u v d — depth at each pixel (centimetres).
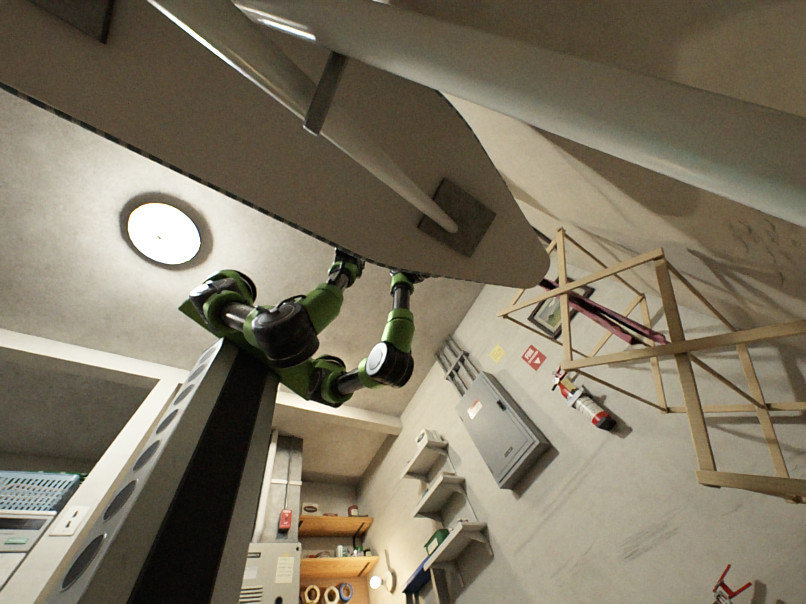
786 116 9.1
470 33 12.9
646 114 10.4
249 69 17.1
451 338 253.2
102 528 46.6
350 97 51.4
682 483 106.4
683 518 103.1
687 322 121.9
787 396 93.2
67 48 40.1
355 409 265.0
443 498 194.7
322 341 227.6
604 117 11.1
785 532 84.8
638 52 31.5
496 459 164.7
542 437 154.4
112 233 161.7
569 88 11.4
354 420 254.9
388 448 285.7
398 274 90.9
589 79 11.0
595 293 161.0
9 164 139.0
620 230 82.9
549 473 147.9
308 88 20.2
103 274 168.9
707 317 117.0
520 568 143.4
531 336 187.5
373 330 236.1
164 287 180.6
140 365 192.2
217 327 70.1
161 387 186.2
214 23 14.5
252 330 50.8
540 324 182.4
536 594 133.6
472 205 65.0
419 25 13.8
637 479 117.7
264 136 50.4
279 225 183.2
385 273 217.2
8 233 149.7
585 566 121.9
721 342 56.5
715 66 28.6
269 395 94.2
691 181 10.9
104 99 43.2
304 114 21.5
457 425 216.0
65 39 39.7
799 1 21.2
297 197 56.0
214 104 46.9
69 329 176.3
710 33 26.2
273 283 197.9
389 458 277.9
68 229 155.7
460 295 244.5
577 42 34.5
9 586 95.5
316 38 17.6
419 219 64.4
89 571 39.4
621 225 79.1
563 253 98.0
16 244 152.4
